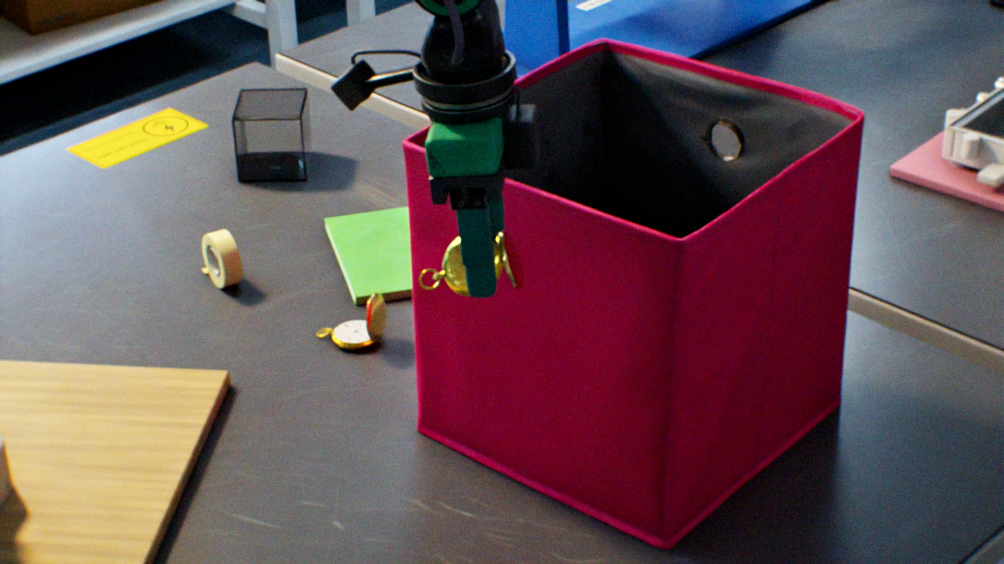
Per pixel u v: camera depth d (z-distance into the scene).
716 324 1.361
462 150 1.187
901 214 1.899
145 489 1.477
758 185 1.563
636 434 1.382
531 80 1.543
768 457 1.517
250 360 1.675
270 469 1.525
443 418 1.537
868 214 1.901
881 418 1.573
